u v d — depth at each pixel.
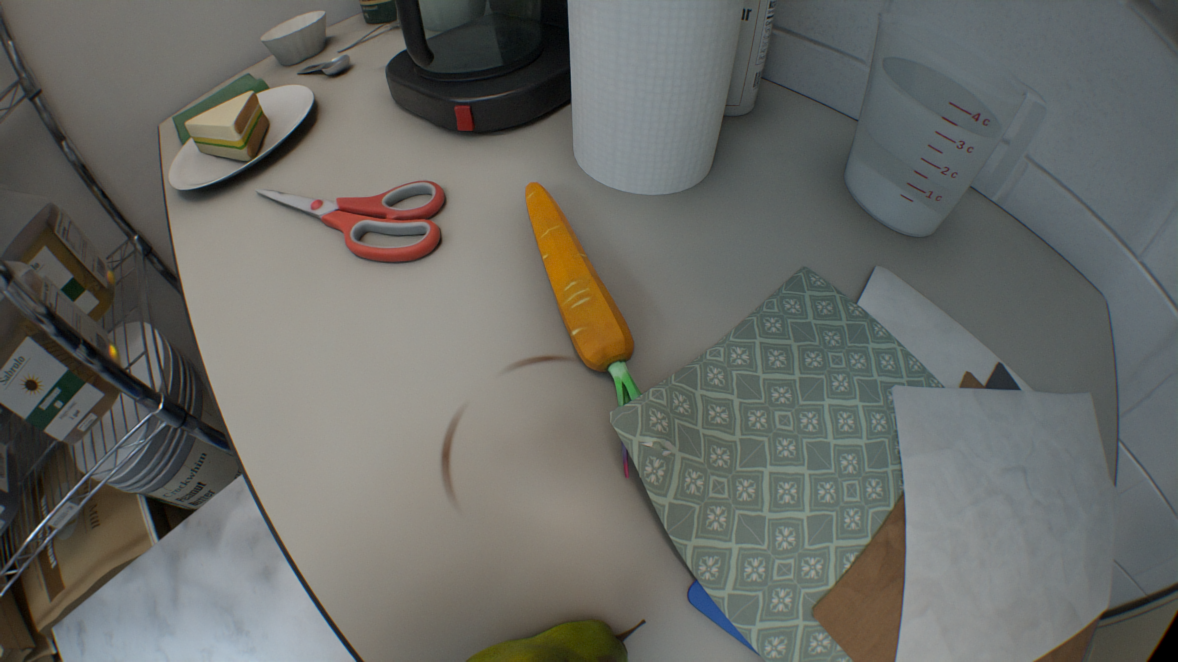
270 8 0.600
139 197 0.572
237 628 0.183
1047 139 0.202
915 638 0.090
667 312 0.234
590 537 0.162
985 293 0.210
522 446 0.192
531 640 0.112
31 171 0.370
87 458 0.374
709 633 0.126
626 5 0.202
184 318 0.750
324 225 0.306
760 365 0.205
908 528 0.127
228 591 0.202
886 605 0.108
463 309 0.247
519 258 0.269
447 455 0.190
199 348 0.238
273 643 0.181
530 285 0.255
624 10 0.205
